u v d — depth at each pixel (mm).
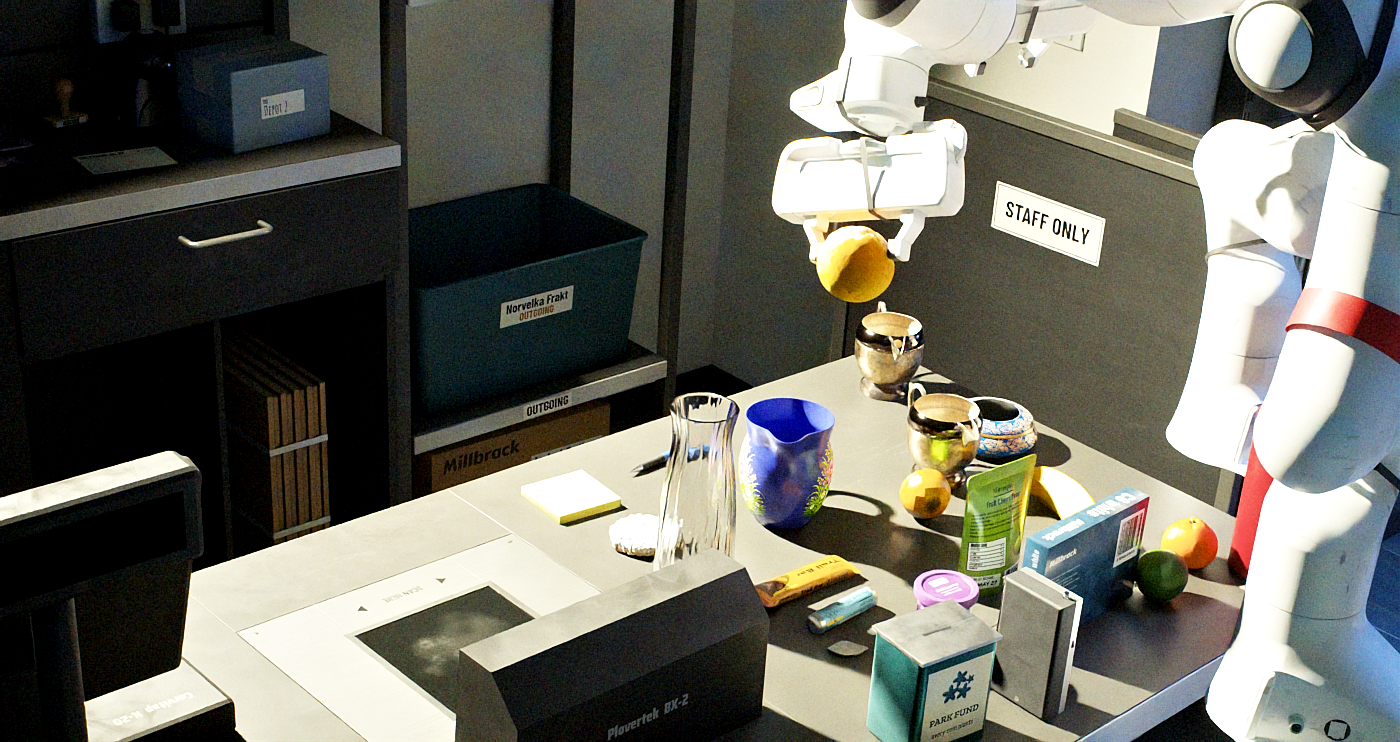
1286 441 1597
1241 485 3461
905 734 1697
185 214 2848
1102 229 3413
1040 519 2139
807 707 1767
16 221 2664
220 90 2931
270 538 3284
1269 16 1519
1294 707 1759
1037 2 2008
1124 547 1957
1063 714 1801
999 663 1806
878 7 1746
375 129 3531
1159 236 3342
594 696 1567
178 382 3122
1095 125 3500
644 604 1632
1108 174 3371
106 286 2798
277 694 1699
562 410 3710
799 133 4037
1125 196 3362
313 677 1728
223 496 3119
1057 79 3531
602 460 2154
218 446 3083
